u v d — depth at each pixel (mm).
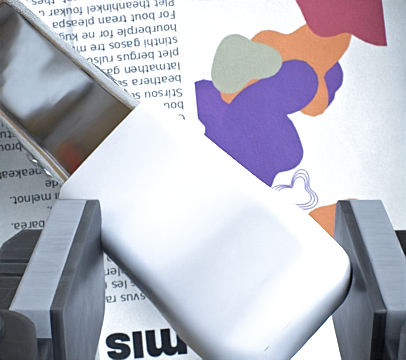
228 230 130
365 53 229
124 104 161
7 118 174
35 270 117
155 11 231
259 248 124
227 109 228
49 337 109
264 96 228
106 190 147
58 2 231
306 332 118
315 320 118
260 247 124
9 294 119
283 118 228
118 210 143
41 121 169
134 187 144
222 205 134
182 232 135
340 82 228
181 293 128
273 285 118
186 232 135
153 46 230
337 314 140
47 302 109
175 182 141
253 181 135
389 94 228
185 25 230
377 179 226
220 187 136
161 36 230
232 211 132
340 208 136
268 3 231
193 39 230
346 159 227
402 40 229
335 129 227
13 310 107
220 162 139
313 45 229
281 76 229
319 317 118
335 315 142
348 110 228
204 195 137
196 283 127
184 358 223
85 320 126
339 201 138
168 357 223
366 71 229
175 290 129
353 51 229
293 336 117
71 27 231
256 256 123
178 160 142
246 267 123
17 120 172
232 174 137
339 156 227
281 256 120
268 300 118
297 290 117
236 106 228
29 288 112
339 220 138
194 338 122
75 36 230
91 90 167
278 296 117
